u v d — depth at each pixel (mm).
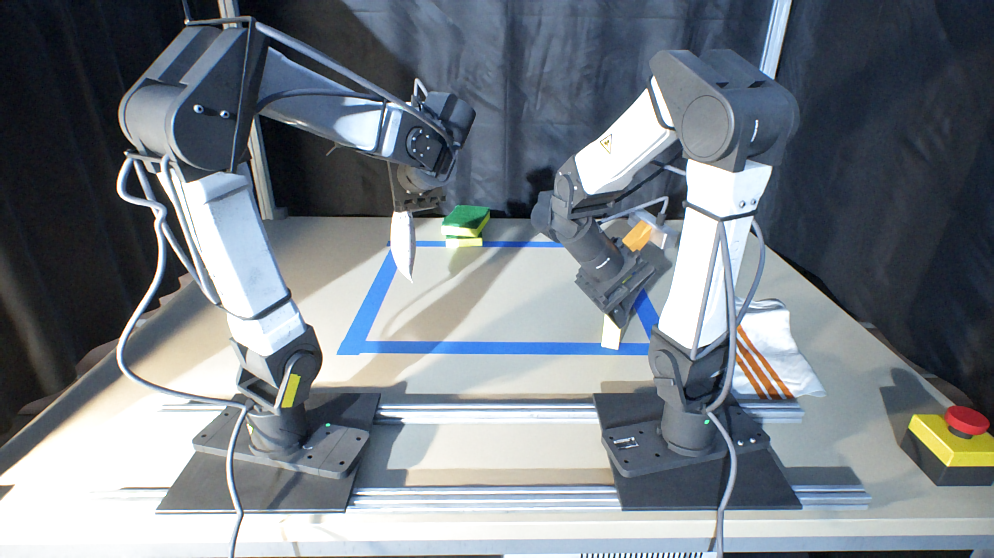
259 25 438
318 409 703
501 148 1388
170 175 444
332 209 1455
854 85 1036
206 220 475
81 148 825
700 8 1263
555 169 1426
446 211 1469
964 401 1879
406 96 1330
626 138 608
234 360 843
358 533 583
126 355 850
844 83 1061
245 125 459
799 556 1118
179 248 518
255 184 1374
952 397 1869
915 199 883
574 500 587
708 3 1260
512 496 589
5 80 697
